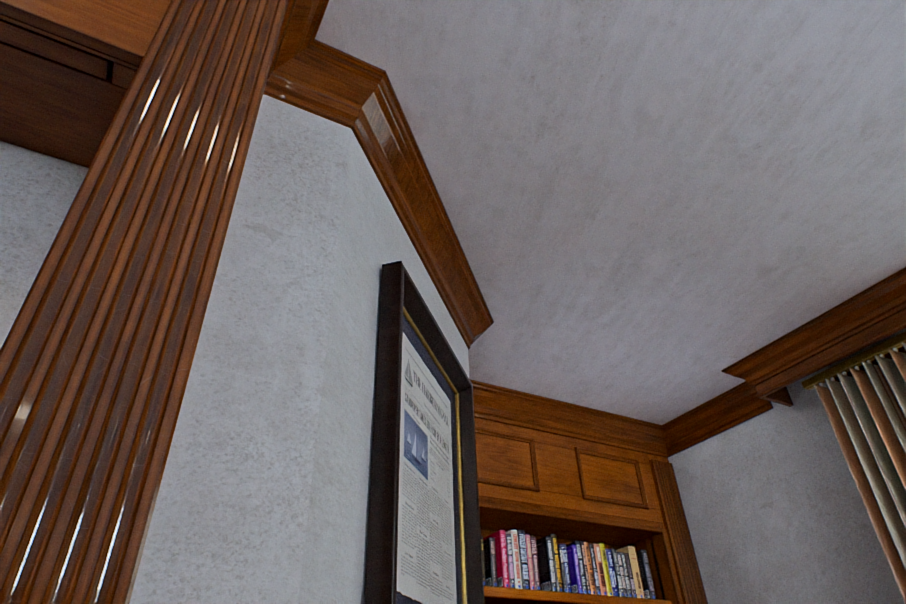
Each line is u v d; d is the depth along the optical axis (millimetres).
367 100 1427
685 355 2583
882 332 2195
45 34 821
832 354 2347
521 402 2815
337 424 1035
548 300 2222
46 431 458
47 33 820
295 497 886
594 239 1952
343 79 1395
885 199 1841
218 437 879
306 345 1035
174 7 783
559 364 2615
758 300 2262
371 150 1490
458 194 1772
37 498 430
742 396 2823
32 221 918
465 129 1581
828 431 2492
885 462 2164
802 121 1592
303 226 1177
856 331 2281
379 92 1442
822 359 2377
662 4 1323
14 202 921
